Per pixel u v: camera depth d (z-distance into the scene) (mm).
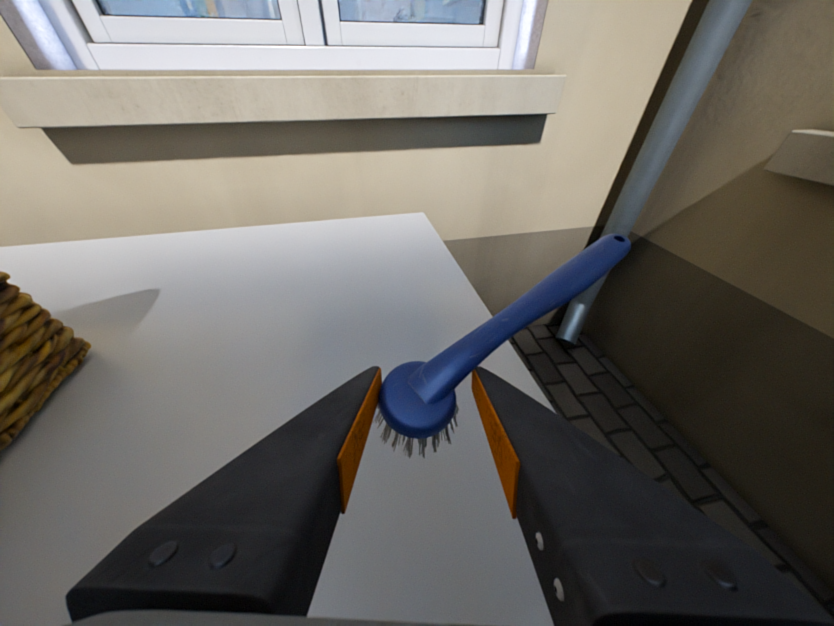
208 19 726
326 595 232
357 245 704
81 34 691
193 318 495
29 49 615
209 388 385
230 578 52
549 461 82
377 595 232
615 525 61
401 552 253
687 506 66
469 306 519
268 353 433
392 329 473
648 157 934
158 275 602
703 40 756
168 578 53
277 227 788
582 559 55
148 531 62
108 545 257
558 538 61
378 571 243
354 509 278
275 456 86
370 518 272
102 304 526
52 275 603
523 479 80
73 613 53
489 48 861
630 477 75
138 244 711
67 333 393
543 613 224
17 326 344
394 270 615
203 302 530
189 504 69
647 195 999
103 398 374
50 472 304
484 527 266
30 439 332
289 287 567
